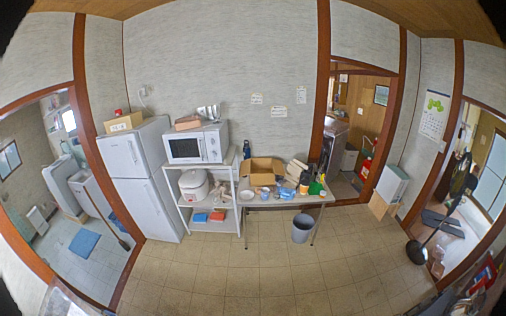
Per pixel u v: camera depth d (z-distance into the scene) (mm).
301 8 905
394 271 1059
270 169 1548
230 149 1454
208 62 1162
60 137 1366
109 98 997
